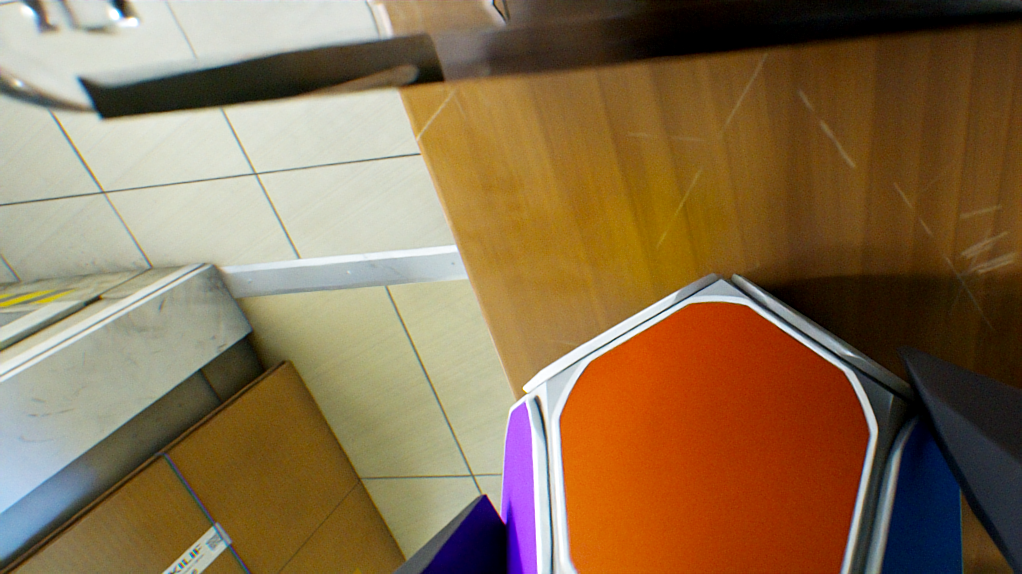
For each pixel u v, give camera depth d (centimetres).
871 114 9.9
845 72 9.6
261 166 97.5
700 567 6.0
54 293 104.6
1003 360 11.9
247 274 107.9
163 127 96.0
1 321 103.3
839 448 6.7
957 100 9.6
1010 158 10.0
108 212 105.0
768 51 9.6
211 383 108.3
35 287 109.5
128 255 109.1
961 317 11.5
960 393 6.2
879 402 7.2
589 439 6.9
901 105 9.8
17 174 103.2
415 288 106.1
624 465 6.7
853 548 6.0
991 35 9.1
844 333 12.0
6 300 105.1
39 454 81.1
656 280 11.8
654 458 6.7
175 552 95.8
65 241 109.1
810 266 11.3
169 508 95.2
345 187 97.7
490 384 115.0
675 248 11.4
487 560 8.2
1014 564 6.1
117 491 89.1
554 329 12.7
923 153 10.1
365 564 132.4
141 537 91.3
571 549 6.2
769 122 10.1
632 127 10.4
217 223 103.7
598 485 6.6
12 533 80.3
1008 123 9.7
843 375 7.2
